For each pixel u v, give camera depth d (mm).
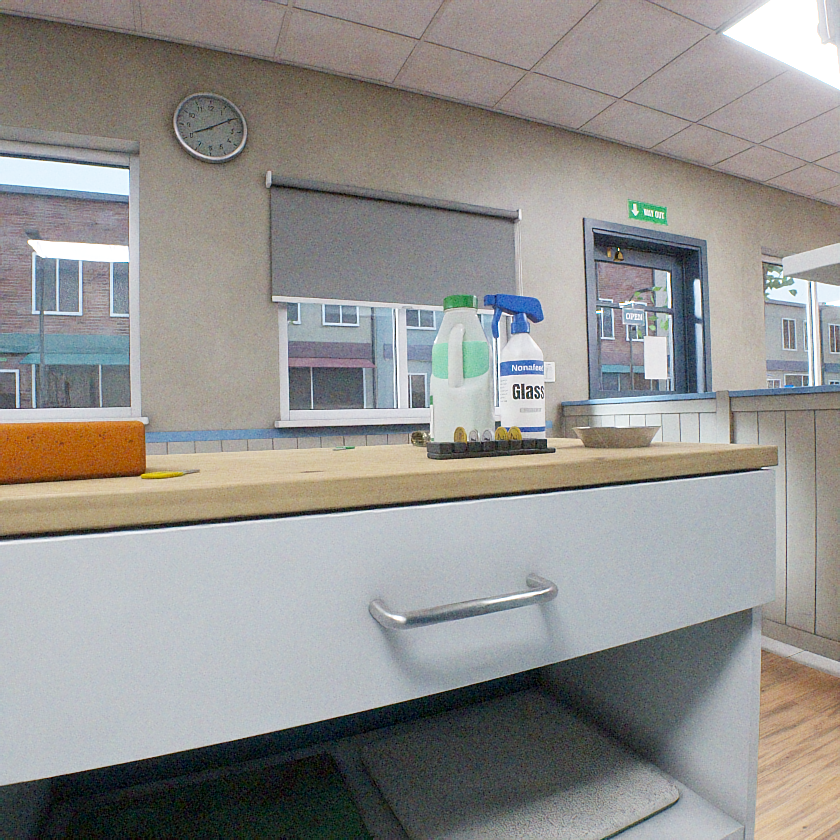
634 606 499
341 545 386
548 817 611
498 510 439
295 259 2524
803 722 1507
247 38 2337
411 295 2761
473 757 737
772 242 3994
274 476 398
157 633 337
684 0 2138
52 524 317
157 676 336
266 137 2489
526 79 2707
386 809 661
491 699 930
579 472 477
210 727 349
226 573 355
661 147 3428
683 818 620
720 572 548
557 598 463
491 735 785
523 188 3067
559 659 463
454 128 2891
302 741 799
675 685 697
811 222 4216
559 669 927
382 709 851
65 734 314
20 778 304
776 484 1984
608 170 3329
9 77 2065
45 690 311
